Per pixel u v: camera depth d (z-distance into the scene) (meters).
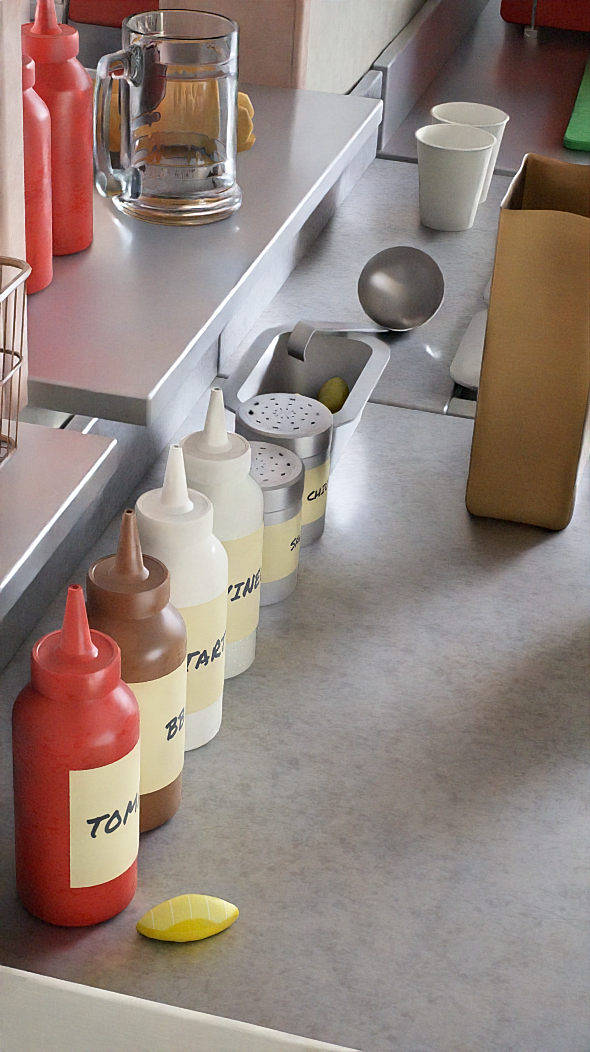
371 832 1.005
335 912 0.947
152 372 1.111
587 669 1.160
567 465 1.286
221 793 1.028
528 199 1.334
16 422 0.999
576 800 1.041
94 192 1.387
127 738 0.880
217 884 0.960
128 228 1.324
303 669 1.141
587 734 1.098
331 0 1.770
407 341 1.598
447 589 1.236
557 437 1.281
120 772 0.884
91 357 1.125
